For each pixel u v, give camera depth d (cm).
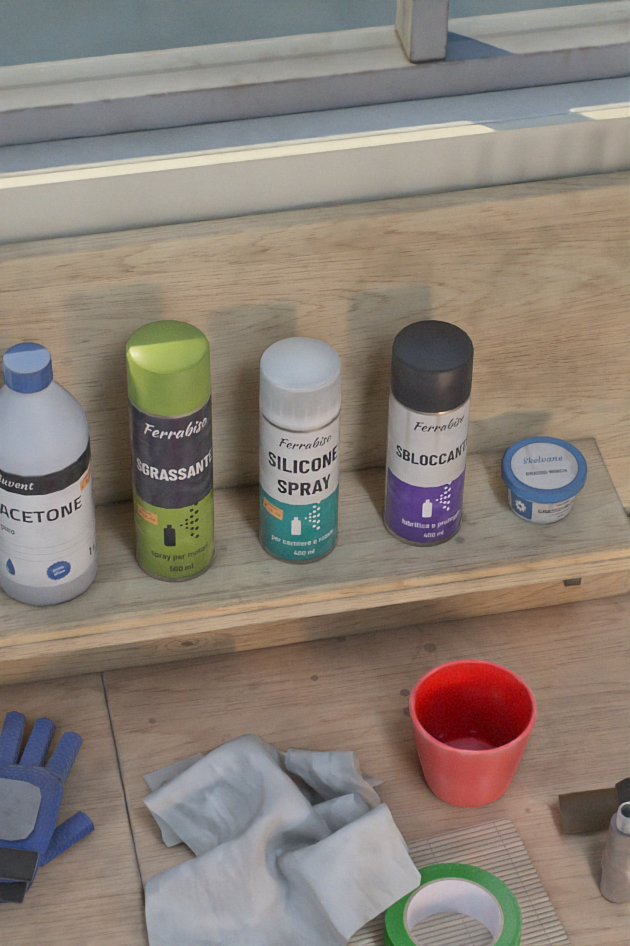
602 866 209.1
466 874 206.8
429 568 208.3
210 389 195.1
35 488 194.3
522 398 214.8
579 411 217.4
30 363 189.8
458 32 199.9
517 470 210.5
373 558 209.0
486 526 211.9
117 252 194.0
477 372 211.4
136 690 226.7
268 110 196.5
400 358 197.3
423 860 213.3
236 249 196.3
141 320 199.4
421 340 198.6
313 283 200.5
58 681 227.3
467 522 212.2
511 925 203.3
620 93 200.4
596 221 202.2
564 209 200.6
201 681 227.7
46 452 192.2
